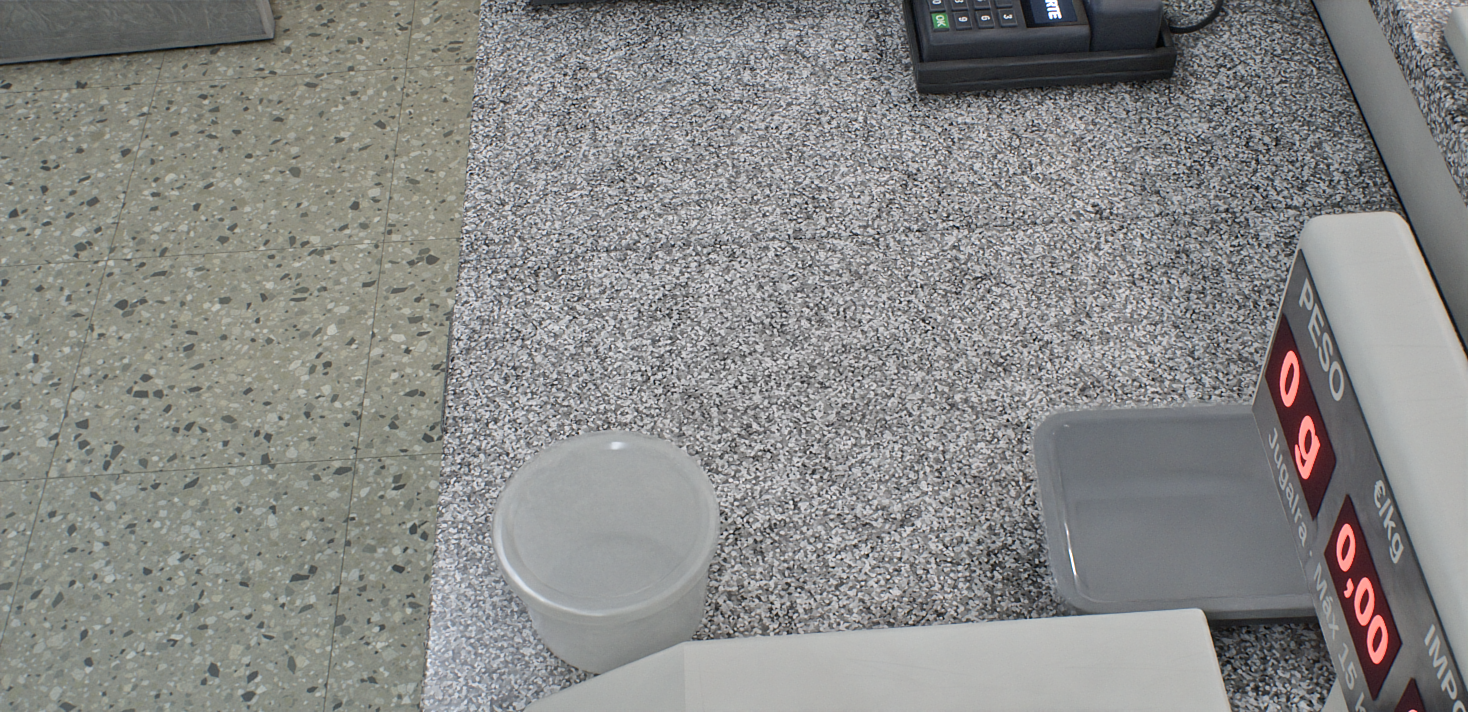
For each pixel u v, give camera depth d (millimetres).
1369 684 529
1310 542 578
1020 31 1203
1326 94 1213
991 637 821
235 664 2005
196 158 2600
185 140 2629
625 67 1260
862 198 1159
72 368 2324
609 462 920
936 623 934
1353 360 531
